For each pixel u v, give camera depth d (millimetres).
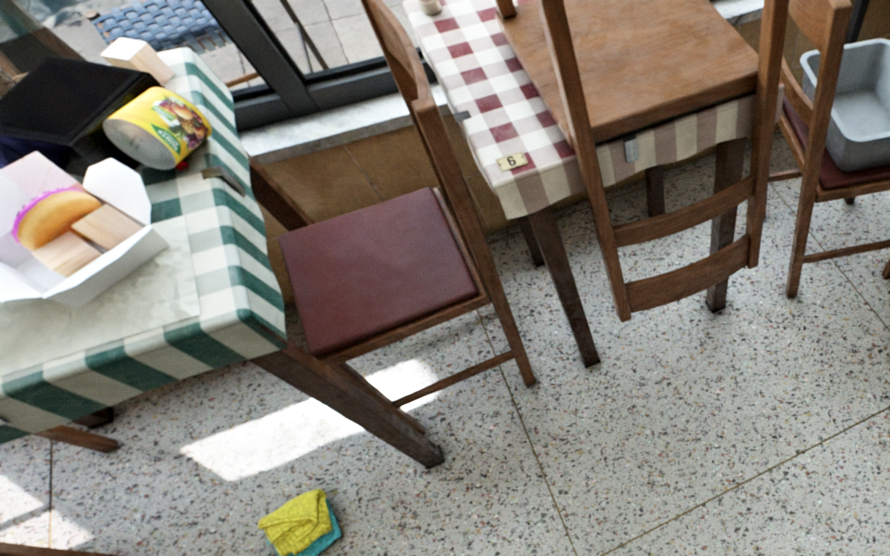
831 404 1492
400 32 843
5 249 728
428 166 1472
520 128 888
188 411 1475
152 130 767
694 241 1760
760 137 953
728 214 1248
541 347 1573
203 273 746
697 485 1385
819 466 1410
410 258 1137
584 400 1495
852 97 1379
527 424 1461
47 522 1341
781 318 1623
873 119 1340
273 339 762
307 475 1393
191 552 1307
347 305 1081
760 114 920
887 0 1754
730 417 1473
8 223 724
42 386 675
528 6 958
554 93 852
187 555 1304
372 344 1070
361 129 1255
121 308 717
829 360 1556
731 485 1386
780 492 1378
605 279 1687
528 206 892
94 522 1341
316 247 1149
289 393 1501
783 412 1480
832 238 1769
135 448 1427
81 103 788
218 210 798
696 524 1340
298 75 1211
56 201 688
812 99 1291
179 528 1333
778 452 1427
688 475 1397
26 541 1321
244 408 1479
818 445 1437
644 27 933
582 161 818
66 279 689
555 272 1131
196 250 764
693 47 908
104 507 1357
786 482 1390
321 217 1454
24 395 674
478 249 1004
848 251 1510
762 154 983
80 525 1337
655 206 1734
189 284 736
